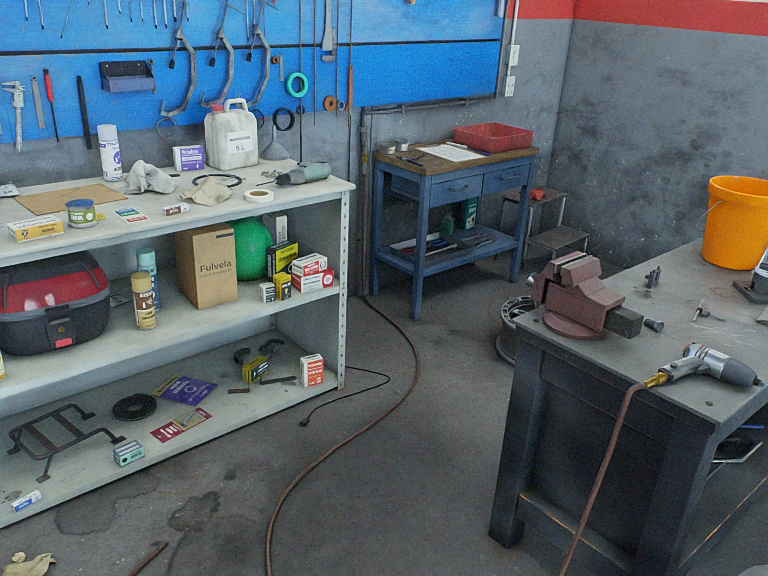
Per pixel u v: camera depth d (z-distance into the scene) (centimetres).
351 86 321.5
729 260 226.9
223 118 257.0
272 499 233.0
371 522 225.4
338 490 238.6
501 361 325.1
